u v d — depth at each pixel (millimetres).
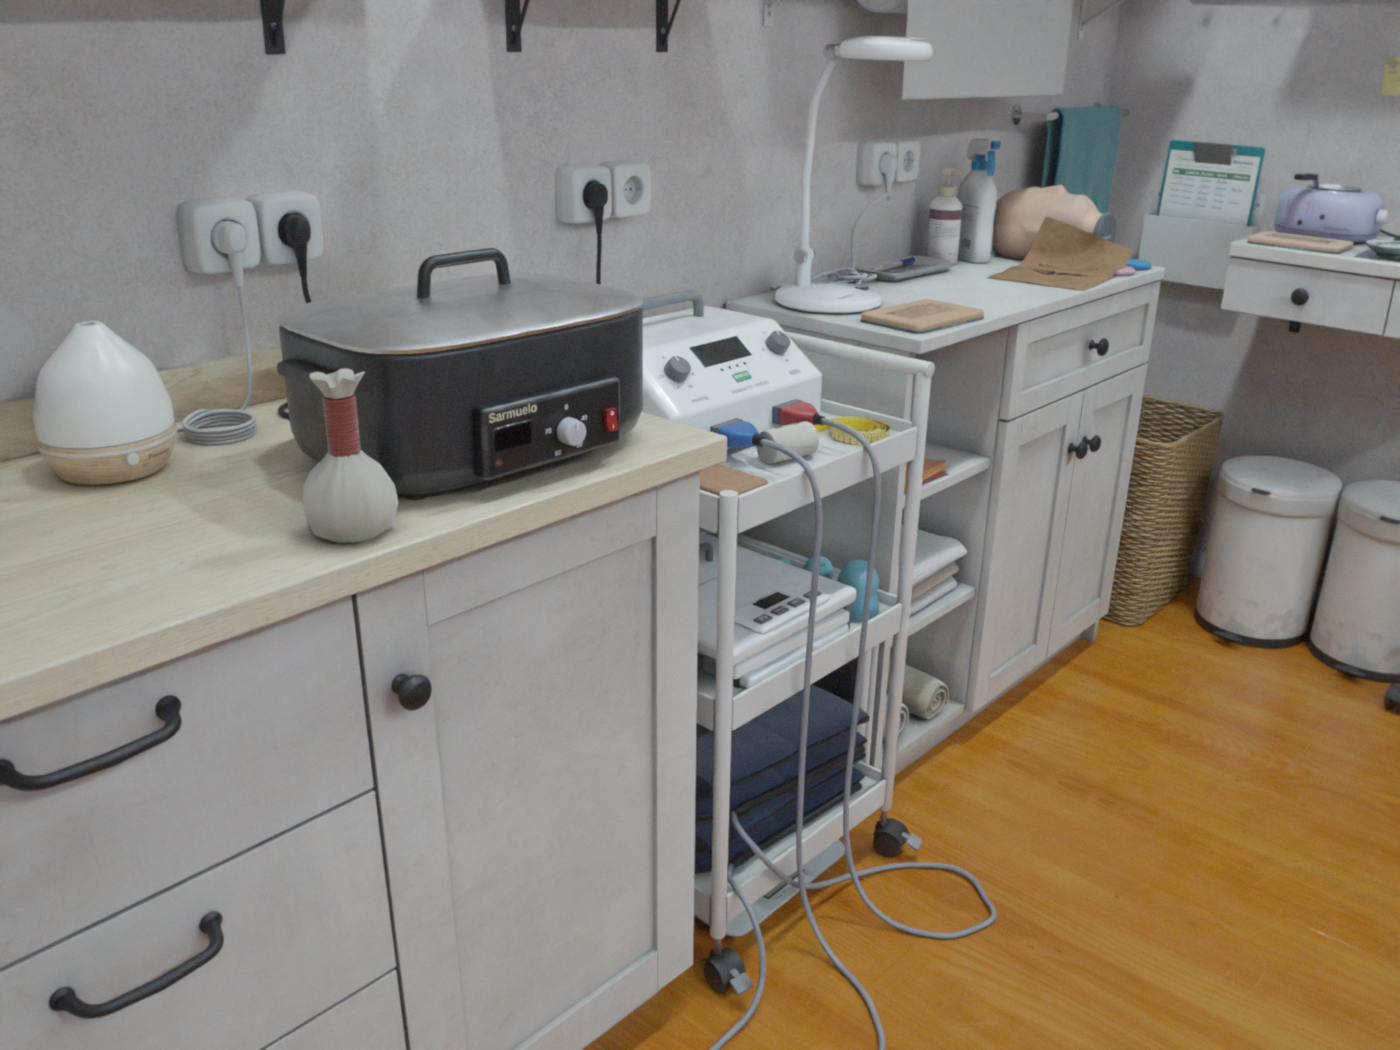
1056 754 2267
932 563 2055
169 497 1117
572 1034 1456
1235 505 2620
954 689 2271
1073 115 2547
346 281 1464
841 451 1643
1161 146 2799
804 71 1993
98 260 1236
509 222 1625
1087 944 1784
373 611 1054
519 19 1541
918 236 2389
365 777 1099
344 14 1363
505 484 1162
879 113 2180
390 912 1178
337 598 985
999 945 1782
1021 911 1853
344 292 1466
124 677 894
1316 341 2686
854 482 1606
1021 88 2236
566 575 1237
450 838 1215
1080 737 2323
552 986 1411
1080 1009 1662
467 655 1164
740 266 2009
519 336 1100
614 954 1489
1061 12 2271
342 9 1360
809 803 1858
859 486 1907
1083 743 2304
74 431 1101
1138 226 2892
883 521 1894
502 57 1541
